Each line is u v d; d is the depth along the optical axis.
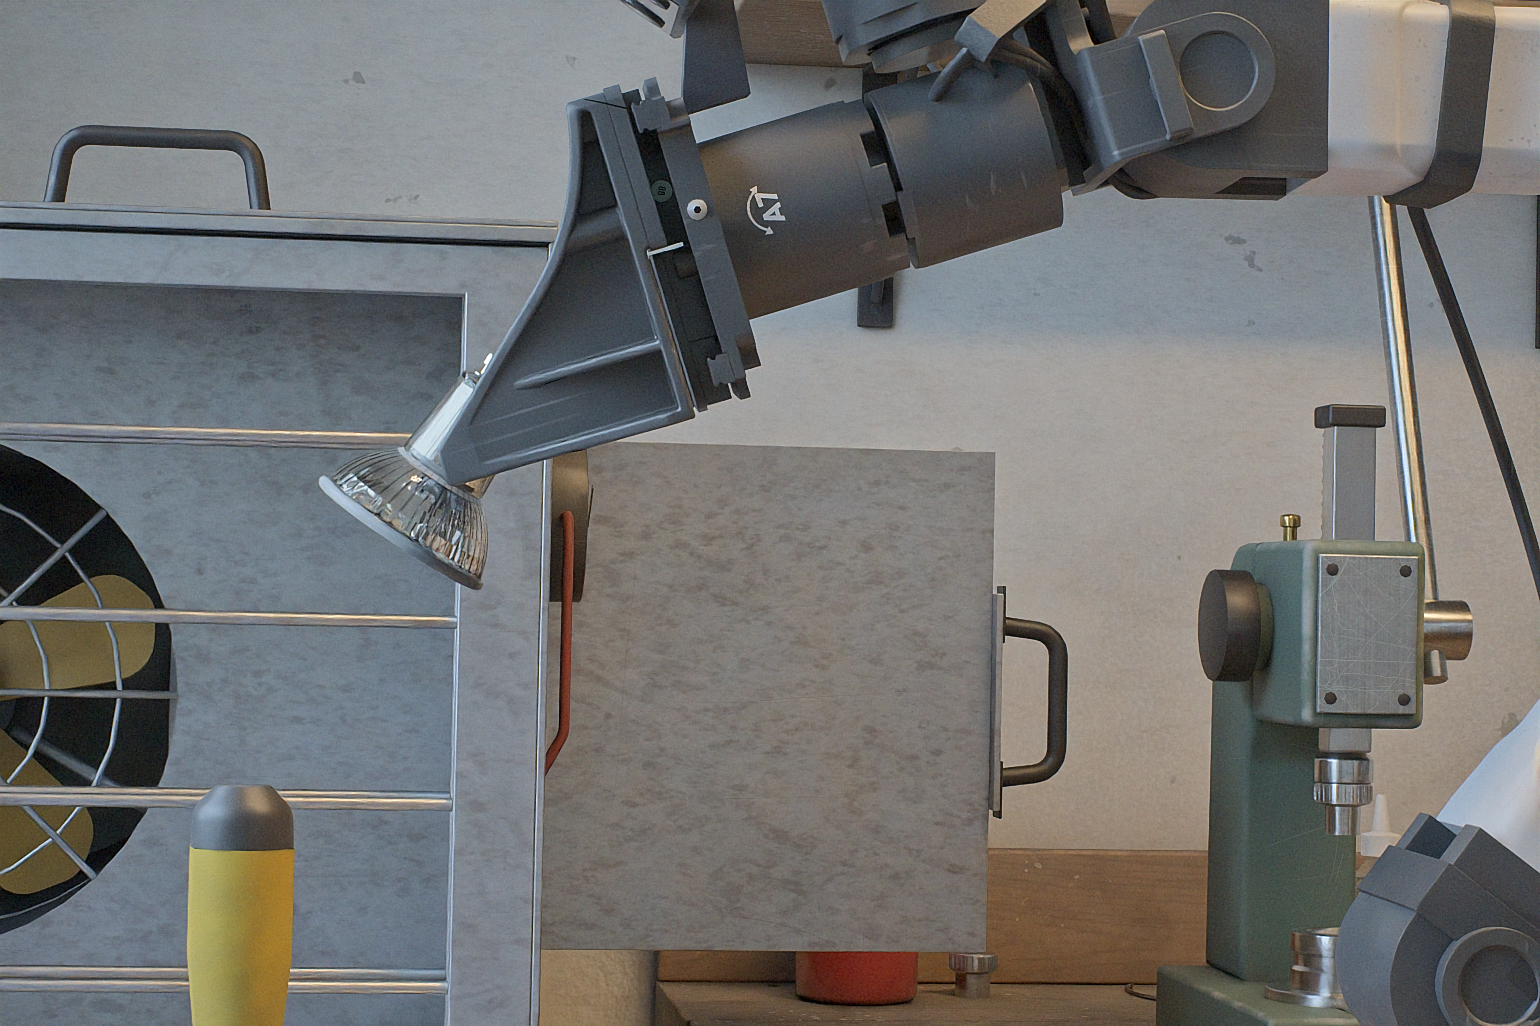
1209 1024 1.666
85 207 1.311
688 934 1.663
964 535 1.688
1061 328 2.087
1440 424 2.119
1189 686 2.092
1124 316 2.093
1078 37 0.921
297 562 1.515
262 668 1.512
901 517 1.684
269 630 1.513
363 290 1.329
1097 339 2.090
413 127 2.036
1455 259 2.123
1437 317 2.121
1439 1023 0.912
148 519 1.507
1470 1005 0.906
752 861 1.669
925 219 0.920
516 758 1.331
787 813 1.672
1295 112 0.917
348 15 2.033
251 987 0.878
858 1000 1.911
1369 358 2.114
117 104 2.012
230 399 1.513
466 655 1.330
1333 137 0.918
